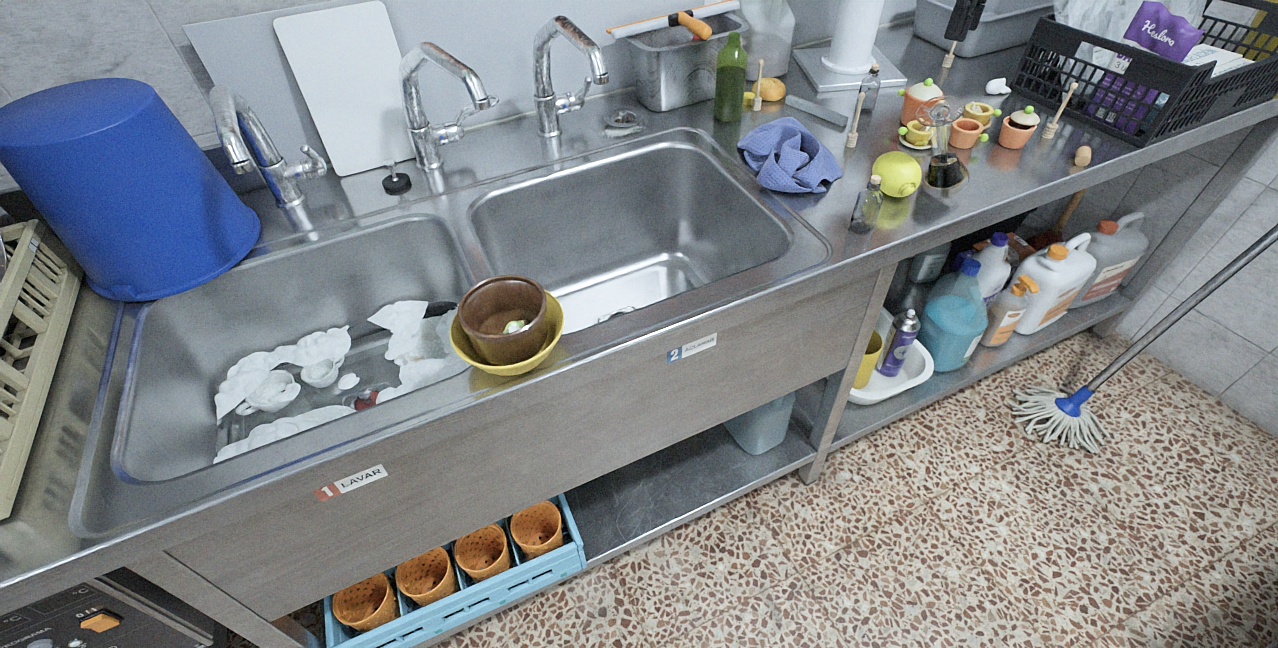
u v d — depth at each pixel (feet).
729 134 4.097
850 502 5.168
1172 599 4.559
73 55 3.217
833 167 3.750
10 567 2.160
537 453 3.141
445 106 4.118
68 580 2.230
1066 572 4.708
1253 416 5.584
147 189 2.873
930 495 5.187
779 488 5.284
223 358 3.584
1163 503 5.078
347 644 3.591
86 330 2.987
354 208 3.646
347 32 3.518
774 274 3.111
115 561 2.269
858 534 4.969
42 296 2.917
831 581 4.714
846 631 4.460
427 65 3.893
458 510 3.164
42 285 2.944
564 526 4.477
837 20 4.453
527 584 4.085
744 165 3.819
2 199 3.312
